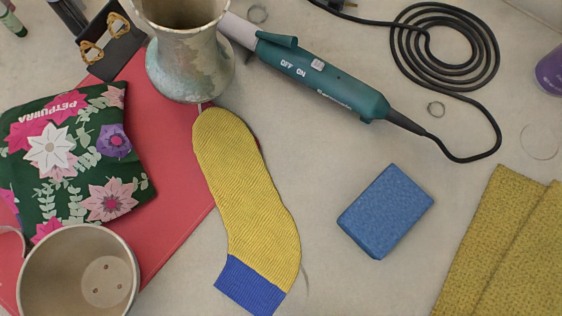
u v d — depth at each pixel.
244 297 0.408
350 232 0.407
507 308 0.401
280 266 0.416
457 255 0.416
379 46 0.487
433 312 0.403
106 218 0.412
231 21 0.448
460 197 0.440
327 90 0.435
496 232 0.425
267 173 0.442
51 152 0.391
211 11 0.357
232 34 0.451
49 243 0.359
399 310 0.409
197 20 0.389
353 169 0.447
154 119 0.455
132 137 0.449
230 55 0.413
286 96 0.469
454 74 0.473
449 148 0.455
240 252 0.419
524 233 0.420
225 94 0.469
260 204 0.433
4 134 0.402
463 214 0.435
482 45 0.483
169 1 0.356
